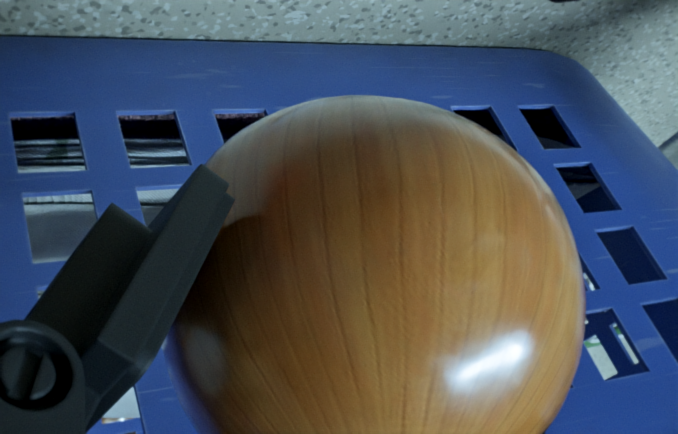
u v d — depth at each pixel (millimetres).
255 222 125
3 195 245
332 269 119
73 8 287
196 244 110
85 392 95
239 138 143
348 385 118
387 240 119
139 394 219
